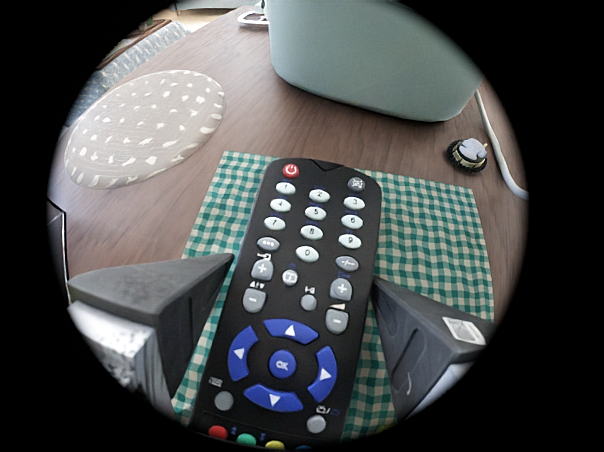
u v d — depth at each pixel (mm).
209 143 149
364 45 115
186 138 151
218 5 2152
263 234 93
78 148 145
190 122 160
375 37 109
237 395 65
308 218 97
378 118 165
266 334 75
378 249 113
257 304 78
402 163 143
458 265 109
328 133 155
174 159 139
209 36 240
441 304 66
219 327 75
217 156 143
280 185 103
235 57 210
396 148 150
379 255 112
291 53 142
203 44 228
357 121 162
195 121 160
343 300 81
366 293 82
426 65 112
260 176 135
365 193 104
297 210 99
